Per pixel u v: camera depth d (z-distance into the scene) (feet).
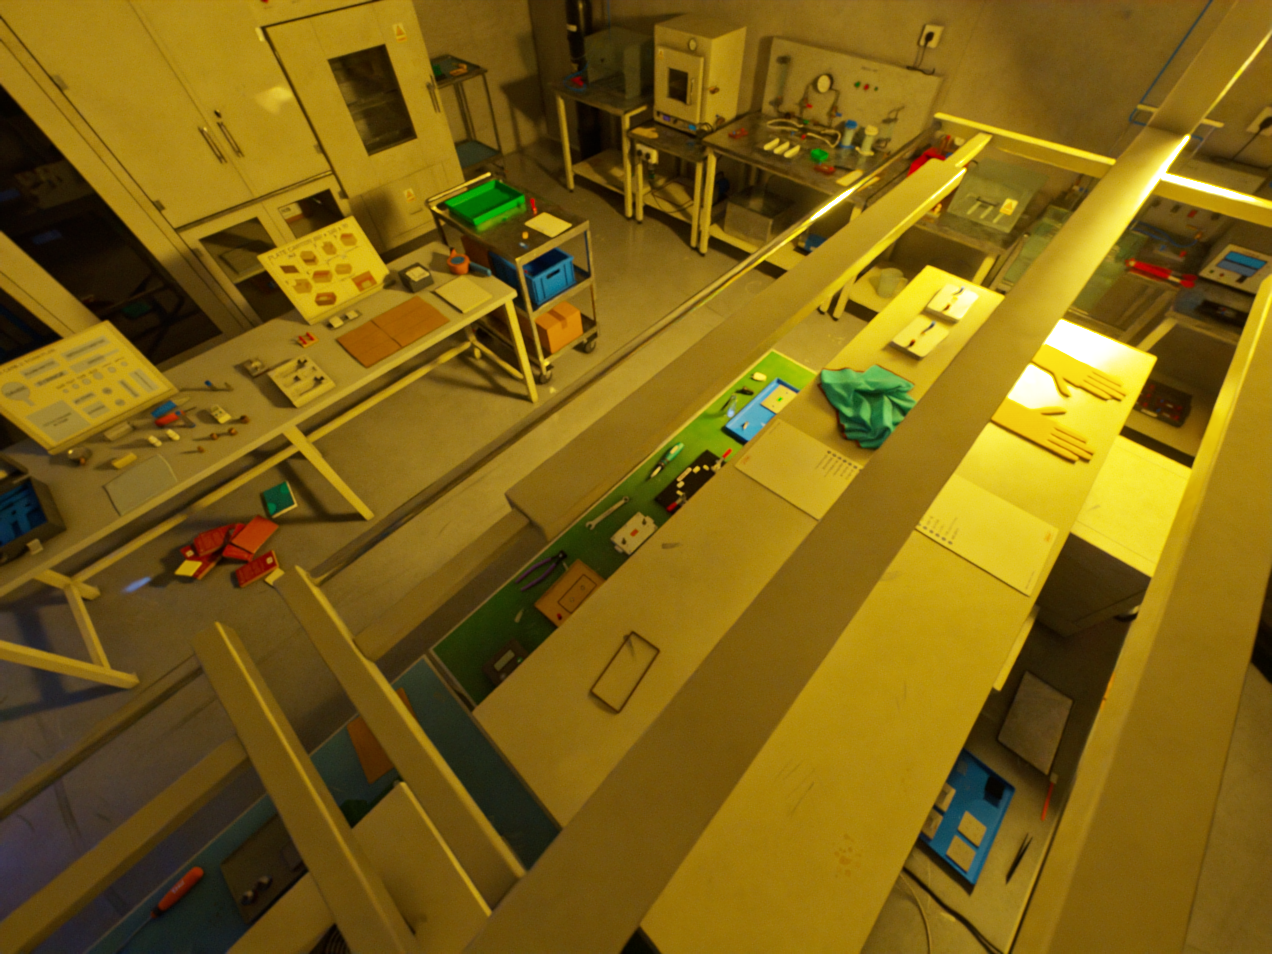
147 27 7.392
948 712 2.579
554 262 9.542
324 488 9.059
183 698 7.030
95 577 8.117
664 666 2.732
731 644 1.481
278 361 7.187
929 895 3.704
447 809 1.419
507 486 9.023
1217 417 2.293
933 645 2.774
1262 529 1.889
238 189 9.197
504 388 10.452
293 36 9.281
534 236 8.520
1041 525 3.190
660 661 2.747
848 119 10.443
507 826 3.985
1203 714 1.530
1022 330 2.269
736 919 2.130
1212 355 9.043
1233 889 5.680
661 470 5.973
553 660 2.759
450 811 1.417
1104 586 4.112
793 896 2.170
